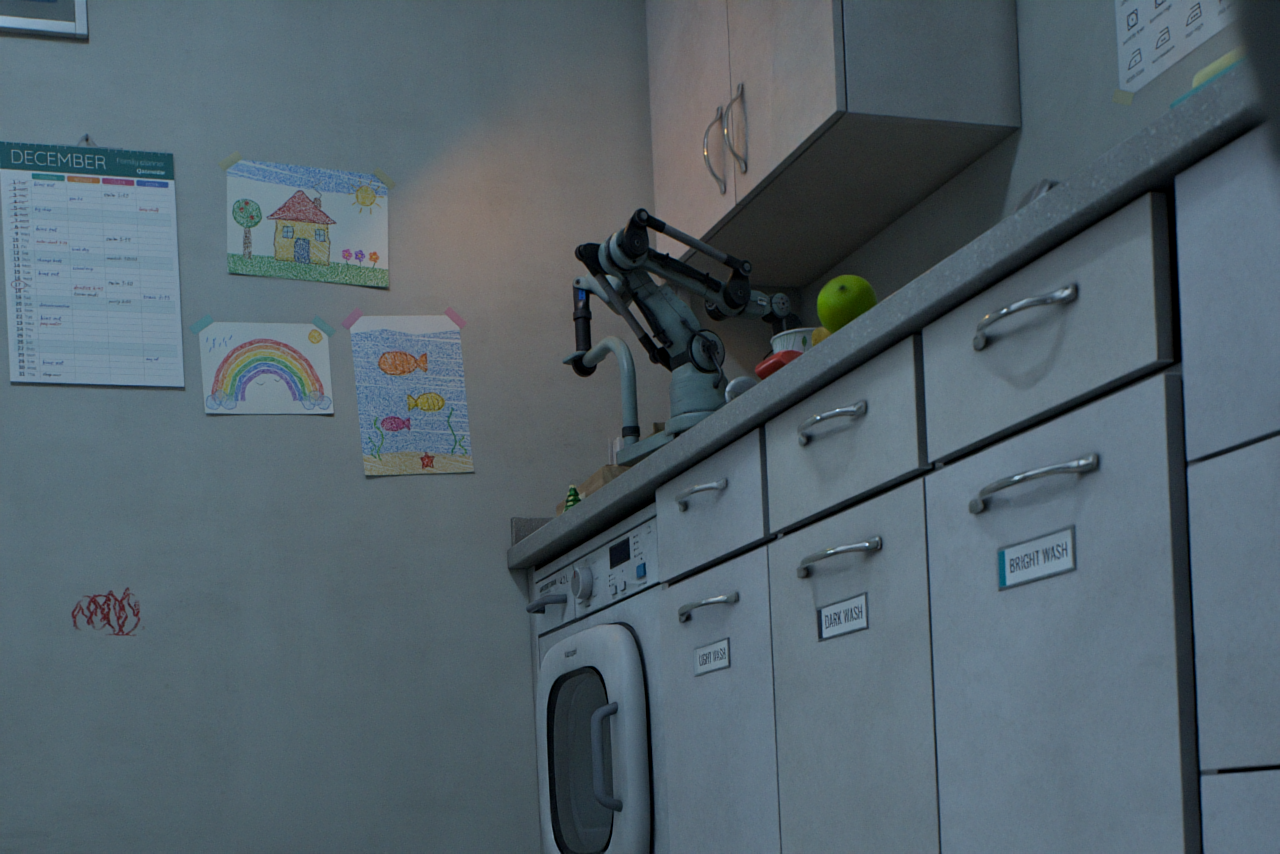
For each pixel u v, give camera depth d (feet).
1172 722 4.270
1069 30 7.652
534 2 9.906
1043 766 4.824
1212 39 6.754
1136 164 4.199
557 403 9.933
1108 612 4.501
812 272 10.005
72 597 9.141
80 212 9.142
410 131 9.689
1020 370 4.842
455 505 9.754
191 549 9.323
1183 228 4.143
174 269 9.283
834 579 6.014
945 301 5.129
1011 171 8.144
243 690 9.401
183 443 9.314
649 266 7.994
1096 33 7.465
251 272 9.419
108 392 9.201
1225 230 4.001
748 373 10.283
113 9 9.219
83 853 9.150
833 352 5.796
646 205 10.100
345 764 9.562
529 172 9.892
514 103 9.868
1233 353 3.994
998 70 8.003
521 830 9.857
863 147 8.191
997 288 4.936
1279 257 3.835
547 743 9.232
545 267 9.917
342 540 9.564
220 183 9.379
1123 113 7.311
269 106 9.459
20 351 9.049
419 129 9.704
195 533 9.330
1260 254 3.892
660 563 7.649
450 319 9.748
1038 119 7.912
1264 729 3.953
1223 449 4.047
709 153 9.184
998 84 8.002
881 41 7.827
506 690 9.835
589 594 8.734
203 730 9.337
